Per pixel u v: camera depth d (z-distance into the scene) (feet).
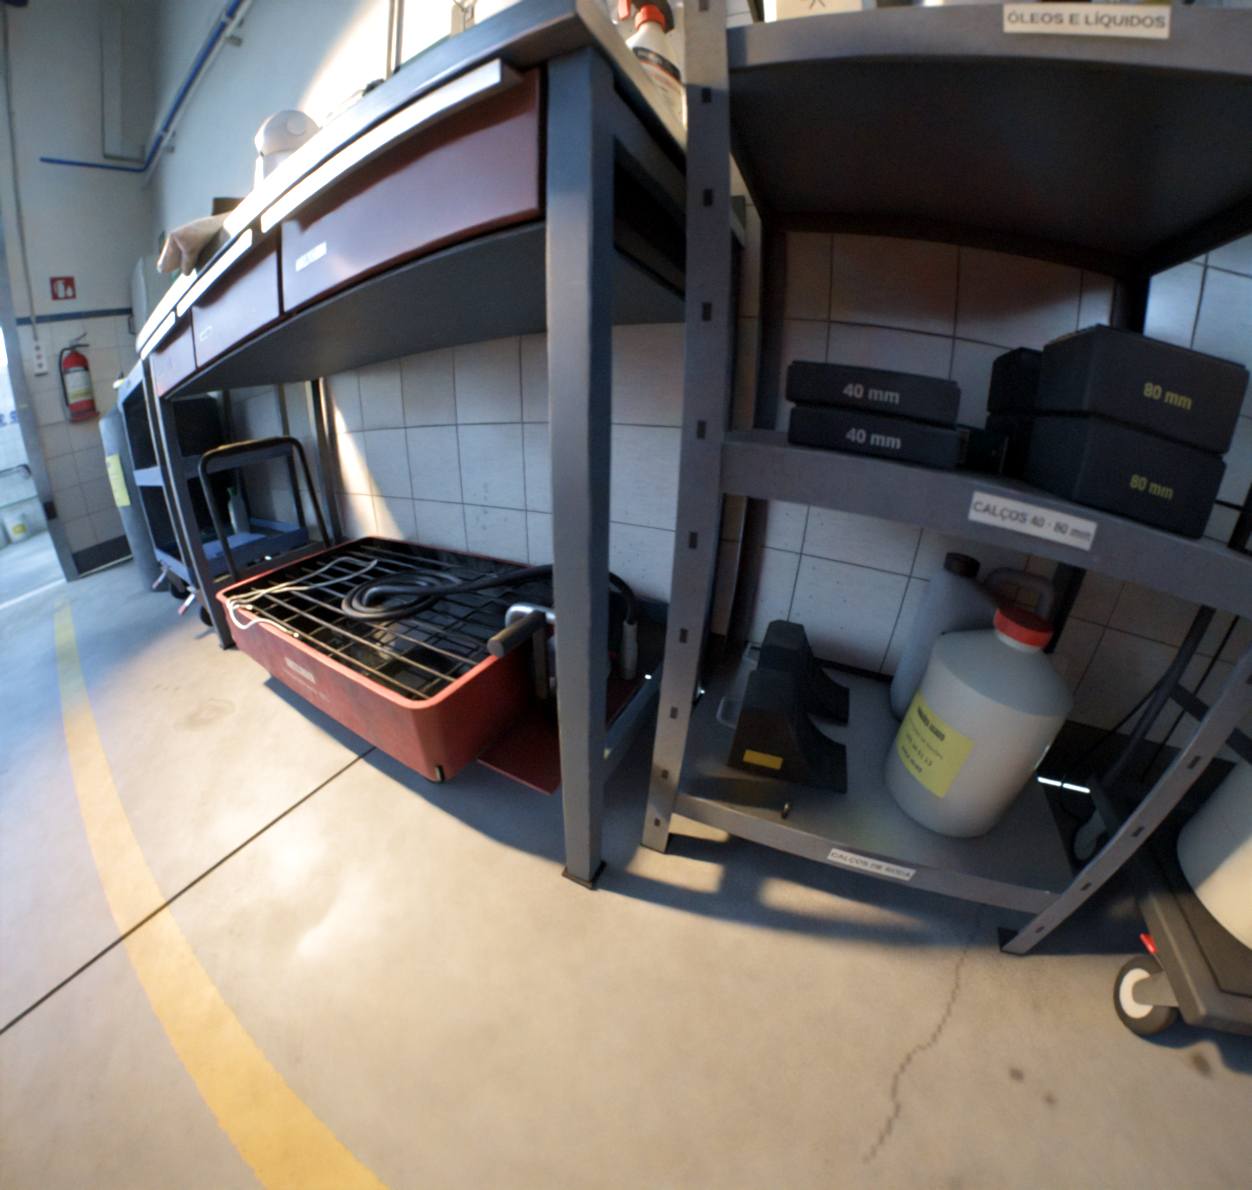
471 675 1.949
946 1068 0.893
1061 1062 0.743
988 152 0.753
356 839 1.968
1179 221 0.572
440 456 3.487
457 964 1.456
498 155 0.765
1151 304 0.937
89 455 5.556
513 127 0.715
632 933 1.608
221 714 2.746
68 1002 0.839
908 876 1.349
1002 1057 0.851
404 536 4.114
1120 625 1.544
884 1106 0.845
